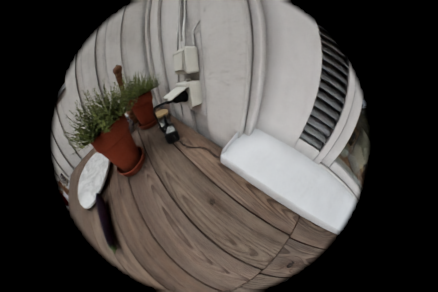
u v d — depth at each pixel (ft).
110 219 0.389
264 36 0.333
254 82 0.579
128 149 0.767
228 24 0.326
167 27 0.598
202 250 0.384
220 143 1.177
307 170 0.530
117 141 0.602
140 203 0.637
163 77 1.396
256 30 0.298
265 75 0.580
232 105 0.760
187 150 1.132
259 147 0.794
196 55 0.657
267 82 0.603
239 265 0.247
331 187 0.312
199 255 0.348
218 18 0.313
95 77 0.748
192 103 0.936
